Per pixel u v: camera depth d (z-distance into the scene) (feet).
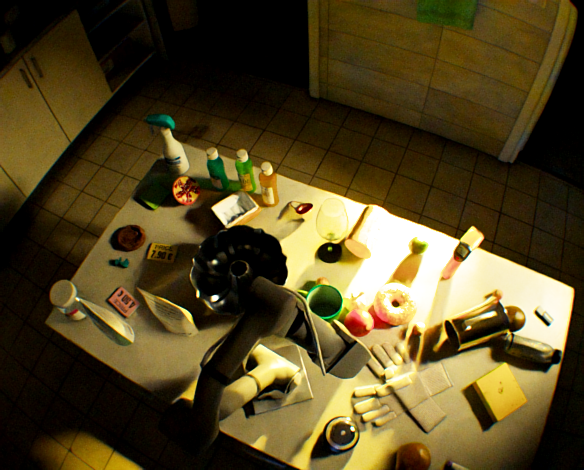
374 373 3.375
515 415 3.104
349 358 2.608
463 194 7.300
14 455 5.313
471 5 5.084
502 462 2.924
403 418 3.183
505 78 6.157
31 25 5.793
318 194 4.237
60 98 7.135
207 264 3.796
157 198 4.272
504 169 7.543
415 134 8.015
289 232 4.043
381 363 3.411
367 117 8.273
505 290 3.649
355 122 8.217
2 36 5.247
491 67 6.128
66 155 8.228
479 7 5.318
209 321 3.655
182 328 3.384
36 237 7.305
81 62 7.223
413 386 3.252
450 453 3.014
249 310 2.057
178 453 5.464
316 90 8.396
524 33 5.264
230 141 8.120
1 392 5.856
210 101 8.715
